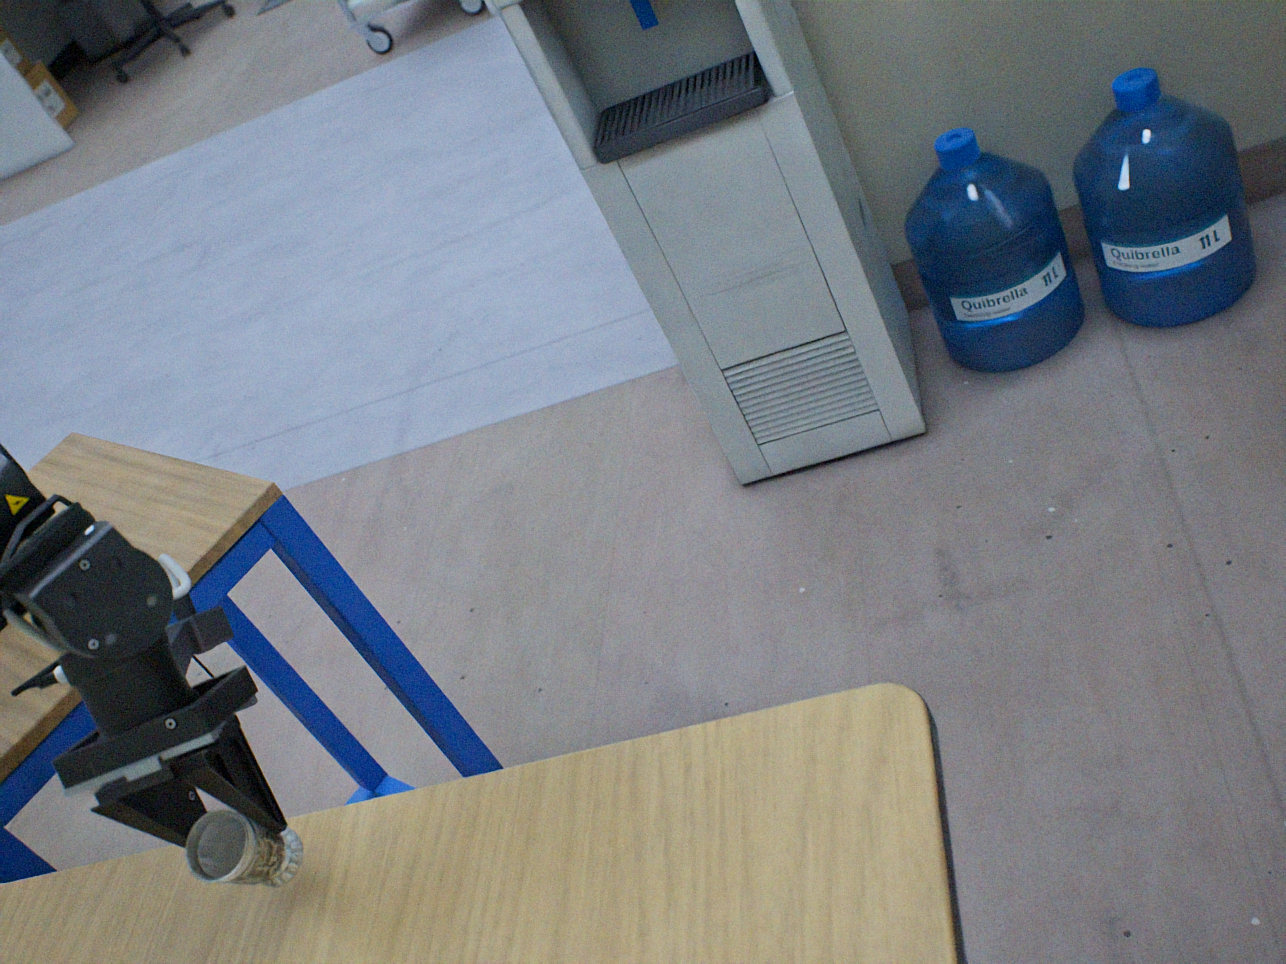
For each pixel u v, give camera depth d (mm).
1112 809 1520
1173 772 1523
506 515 2437
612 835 813
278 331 3462
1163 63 2063
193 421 3278
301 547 1256
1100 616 1724
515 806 864
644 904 767
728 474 2256
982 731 1670
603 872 796
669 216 1882
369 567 2498
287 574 2597
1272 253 2095
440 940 809
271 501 1226
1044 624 1751
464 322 3065
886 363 2024
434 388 2896
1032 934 1452
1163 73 2074
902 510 2018
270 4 6220
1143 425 1939
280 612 2511
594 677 2030
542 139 3670
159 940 909
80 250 4676
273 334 3461
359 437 2876
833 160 1945
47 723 1101
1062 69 2079
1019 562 1847
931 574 1898
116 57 6805
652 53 1852
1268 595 1642
